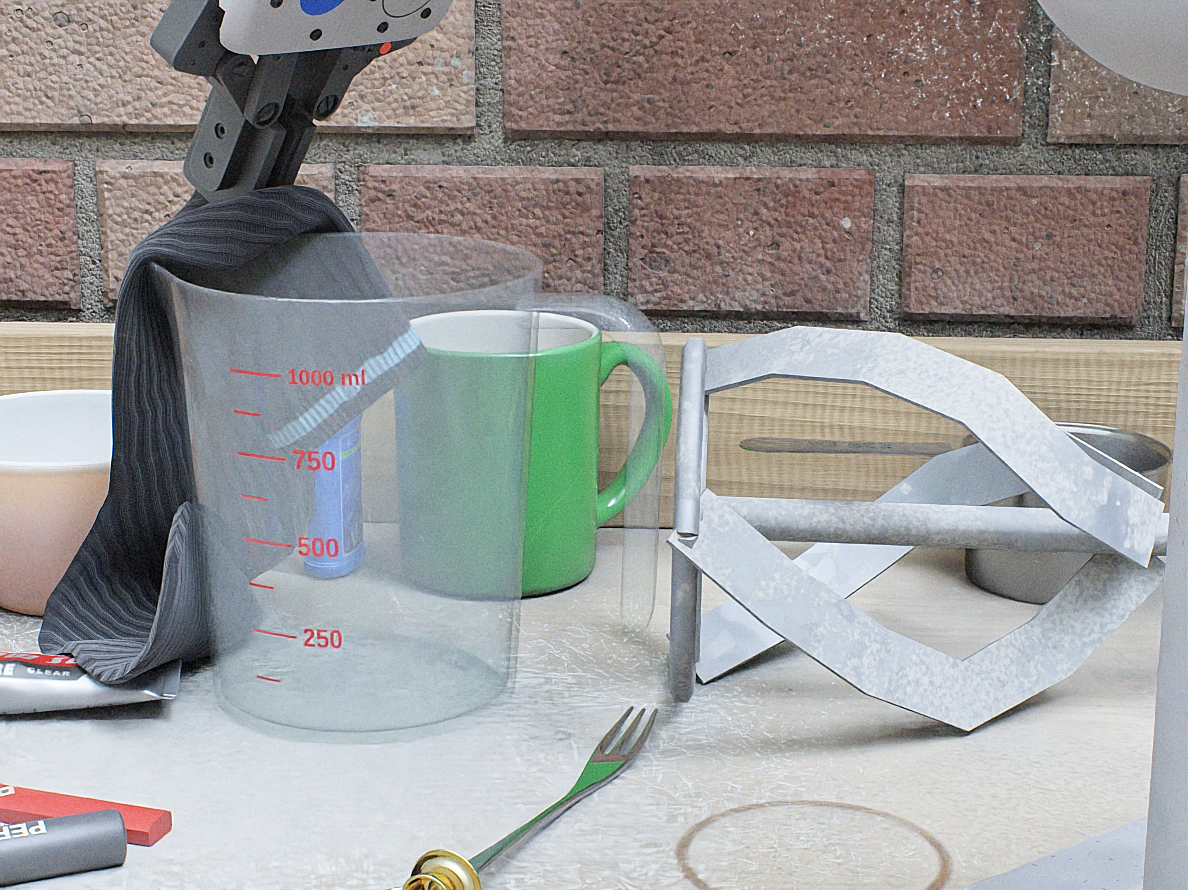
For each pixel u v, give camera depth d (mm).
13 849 623
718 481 943
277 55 724
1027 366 922
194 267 740
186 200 966
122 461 771
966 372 719
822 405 932
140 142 965
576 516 866
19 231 974
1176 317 954
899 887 630
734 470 941
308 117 768
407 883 594
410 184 959
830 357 745
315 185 961
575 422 854
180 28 701
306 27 712
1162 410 924
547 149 955
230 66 720
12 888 627
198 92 953
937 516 745
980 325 963
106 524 782
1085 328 961
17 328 948
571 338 894
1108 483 721
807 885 631
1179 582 503
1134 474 752
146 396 766
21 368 949
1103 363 920
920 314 959
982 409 709
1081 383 923
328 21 717
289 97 759
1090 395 924
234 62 720
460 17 938
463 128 951
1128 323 955
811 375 743
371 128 953
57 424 902
